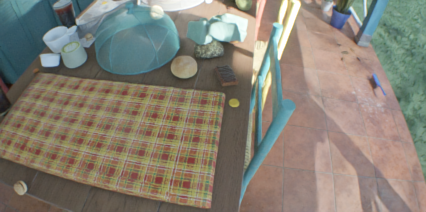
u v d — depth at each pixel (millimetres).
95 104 671
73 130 608
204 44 833
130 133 608
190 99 690
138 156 564
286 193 1271
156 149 579
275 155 1430
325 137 1514
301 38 2271
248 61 833
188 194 508
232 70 800
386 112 1661
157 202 513
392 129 1552
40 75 752
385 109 1682
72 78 750
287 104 507
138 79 768
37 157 552
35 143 575
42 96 679
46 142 580
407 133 1525
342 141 1491
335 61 2052
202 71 794
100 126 621
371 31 2101
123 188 515
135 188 516
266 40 2223
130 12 762
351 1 2226
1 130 589
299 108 1676
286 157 1421
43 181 527
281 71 1935
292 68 1961
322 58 2071
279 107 521
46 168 535
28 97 674
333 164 1382
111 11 1062
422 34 2651
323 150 1449
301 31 2361
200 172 538
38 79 735
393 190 1242
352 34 2399
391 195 1222
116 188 515
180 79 768
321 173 1345
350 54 2142
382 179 1297
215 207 509
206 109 662
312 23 2490
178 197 505
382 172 1329
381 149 1442
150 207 505
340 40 2295
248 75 785
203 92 711
